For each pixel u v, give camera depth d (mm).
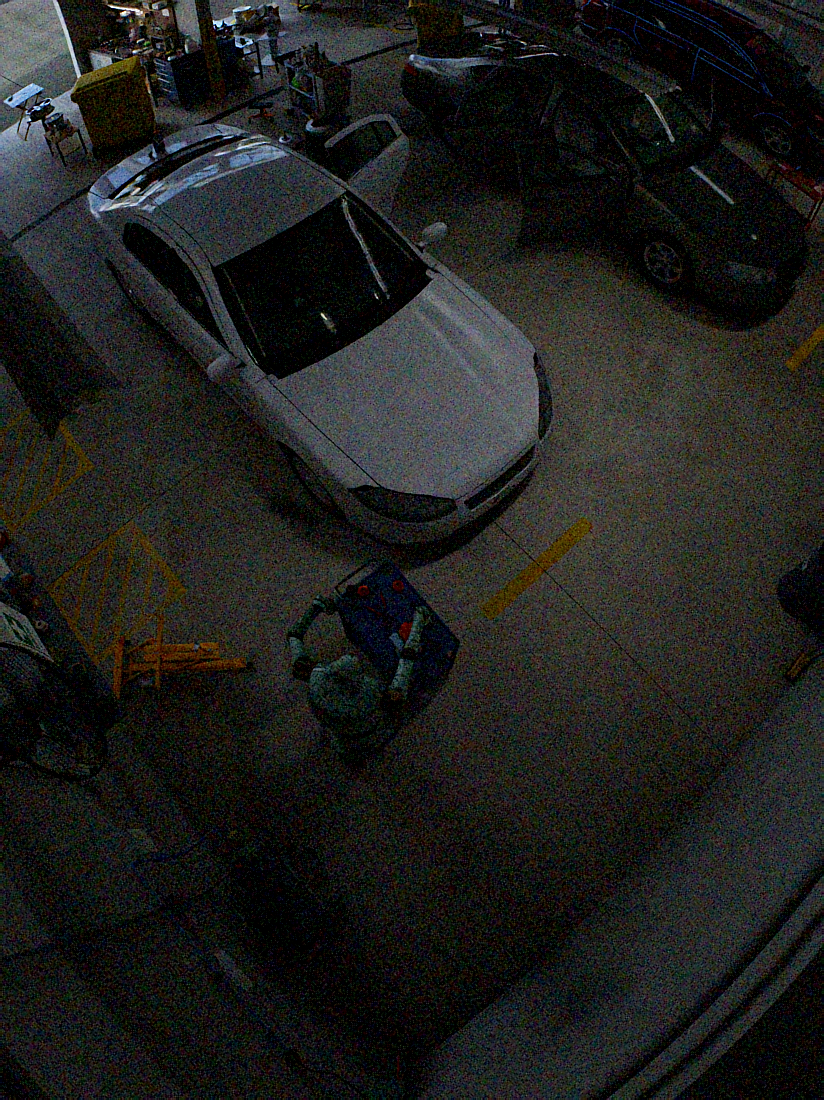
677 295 5761
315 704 3140
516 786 4261
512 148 5543
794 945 1829
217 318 4253
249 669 4568
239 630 4669
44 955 1625
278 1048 2449
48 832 2317
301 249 4928
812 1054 3345
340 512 4621
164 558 4874
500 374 4362
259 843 3695
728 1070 1528
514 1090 2388
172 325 4859
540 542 4873
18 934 1591
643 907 3348
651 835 4115
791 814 2790
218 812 4222
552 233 5455
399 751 4358
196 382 5445
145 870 2908
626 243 6012
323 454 4148
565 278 5818
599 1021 2499
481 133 5318
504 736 4380
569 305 5694
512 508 4973
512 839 4138
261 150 4530
